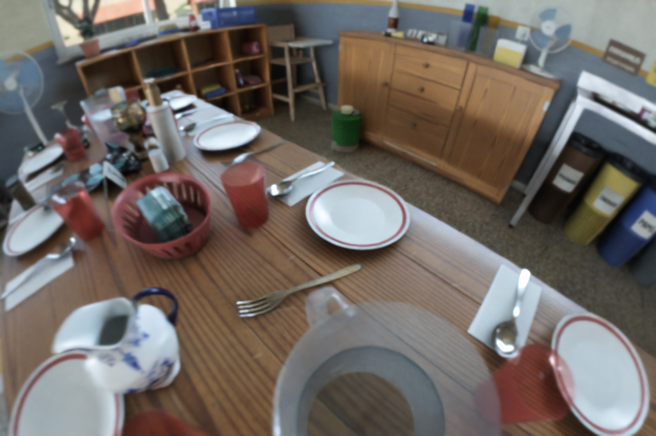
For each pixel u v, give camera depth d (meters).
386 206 0.490
